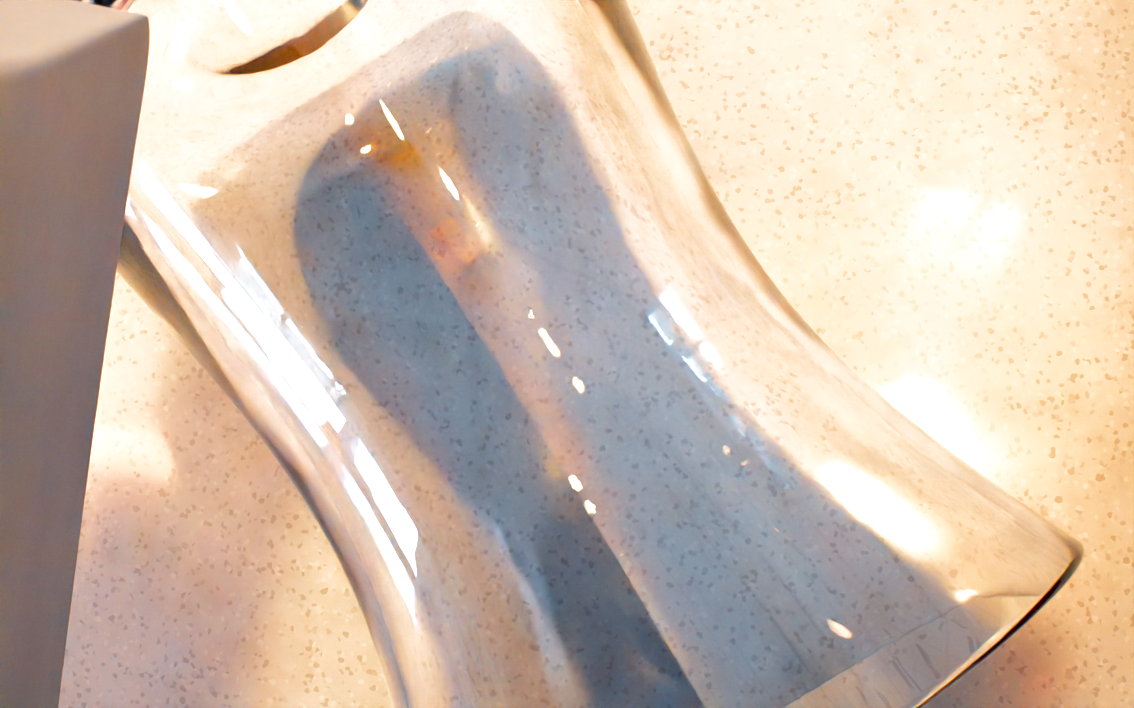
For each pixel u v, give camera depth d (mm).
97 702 143
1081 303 128
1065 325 128
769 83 141
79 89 53
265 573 142
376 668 137
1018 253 131
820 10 141
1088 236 129
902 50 138
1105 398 126
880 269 134
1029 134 133
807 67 140
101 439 150
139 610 144
